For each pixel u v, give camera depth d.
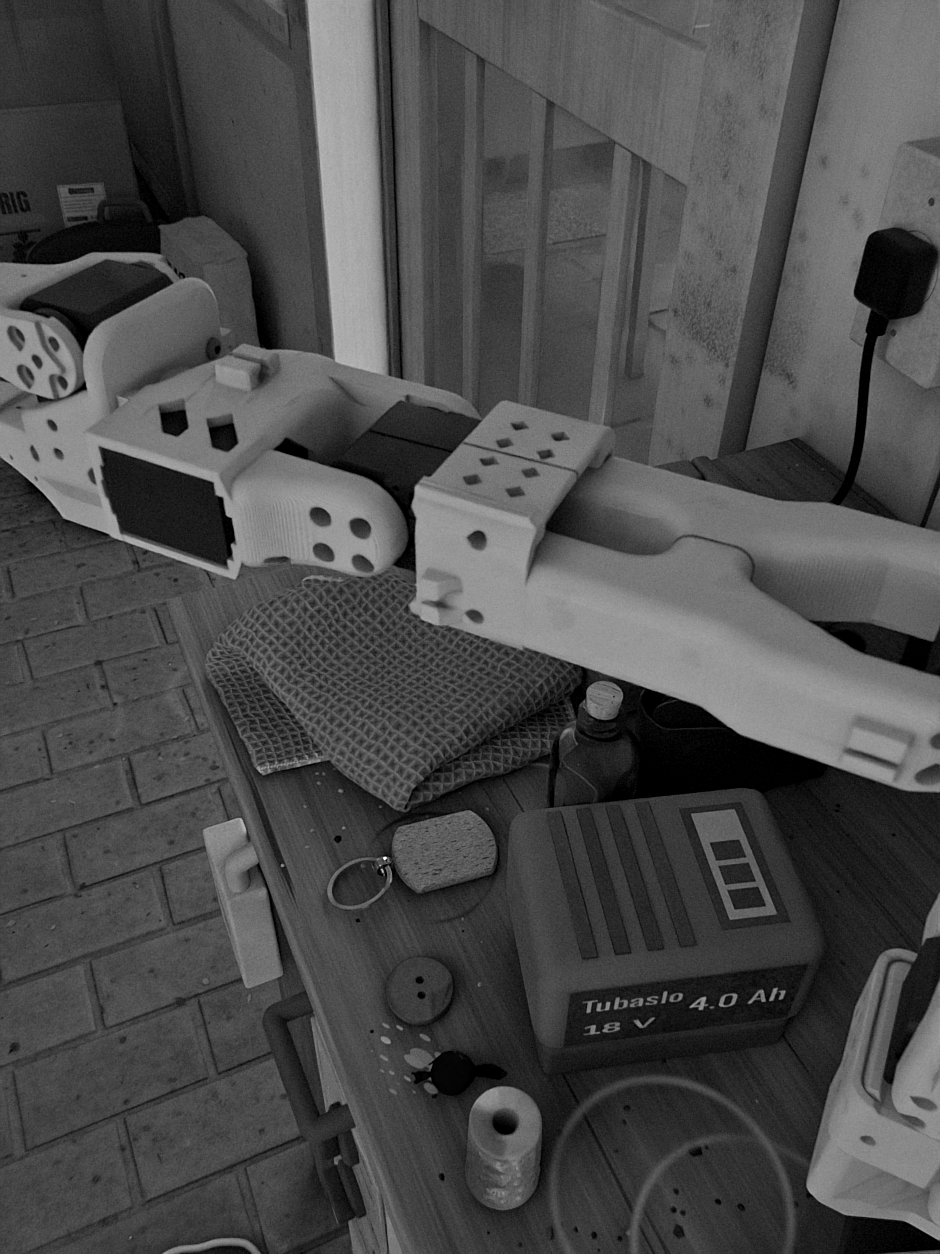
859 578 0.240
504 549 0.226
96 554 1.971
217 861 0.781
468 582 0.236
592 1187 0.406
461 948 0.479
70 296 0.265
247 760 0.558
